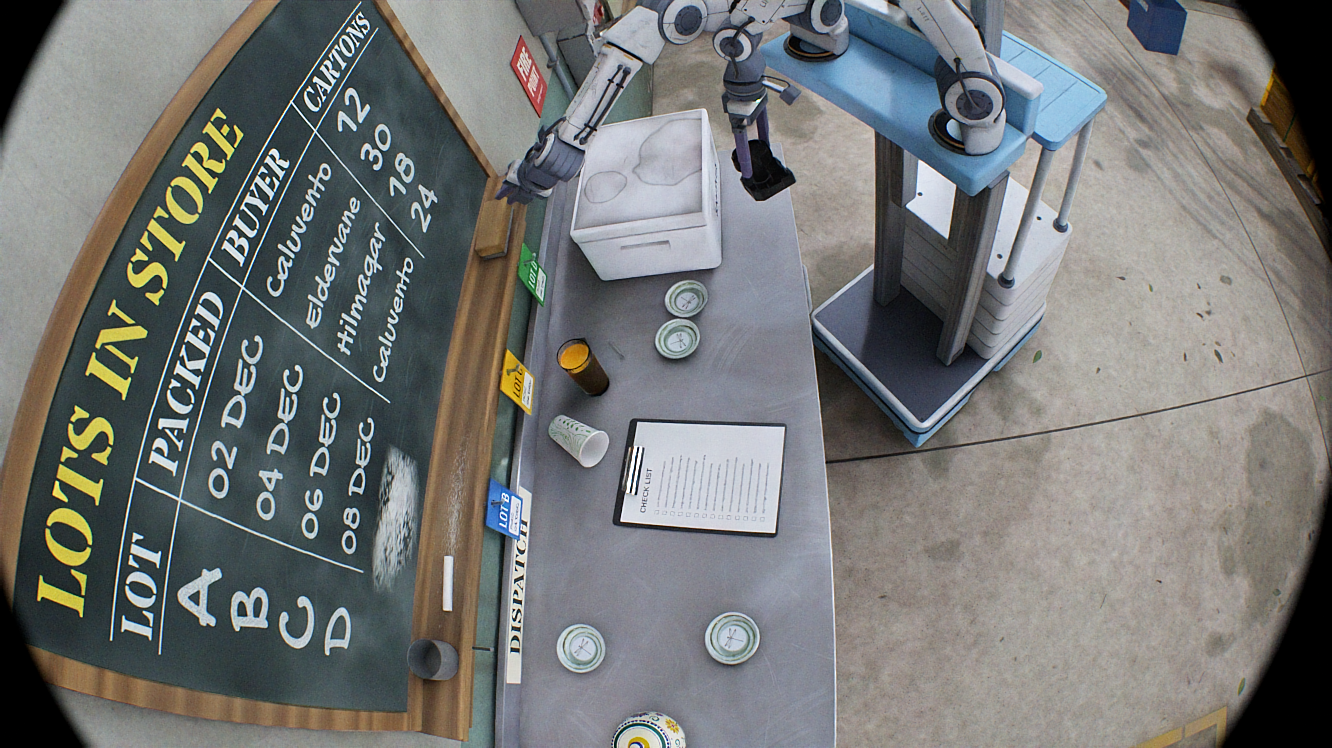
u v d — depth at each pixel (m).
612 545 1.176
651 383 1.324
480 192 1.205
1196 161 2.088
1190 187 2.041
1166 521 1.523
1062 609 1.539
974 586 1.680
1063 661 1.455
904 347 1.901
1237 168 1.986
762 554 1.092
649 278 1.458
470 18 1.230
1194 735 1.103
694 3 0.834
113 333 0.412
